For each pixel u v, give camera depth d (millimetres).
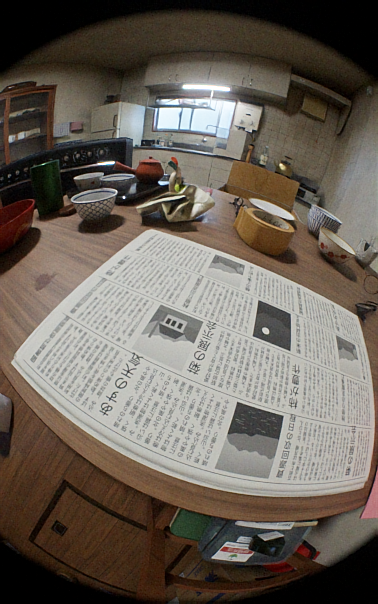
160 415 122
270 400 138
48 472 415
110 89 1237
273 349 174
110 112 1328
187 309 193
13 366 119
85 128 1534
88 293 189
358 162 669
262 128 1425
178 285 215
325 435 113
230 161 1561
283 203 817
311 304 232
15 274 194
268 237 285
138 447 103
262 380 150
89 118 1446
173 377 144
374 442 94
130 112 1458
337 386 149
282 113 1141
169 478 92
